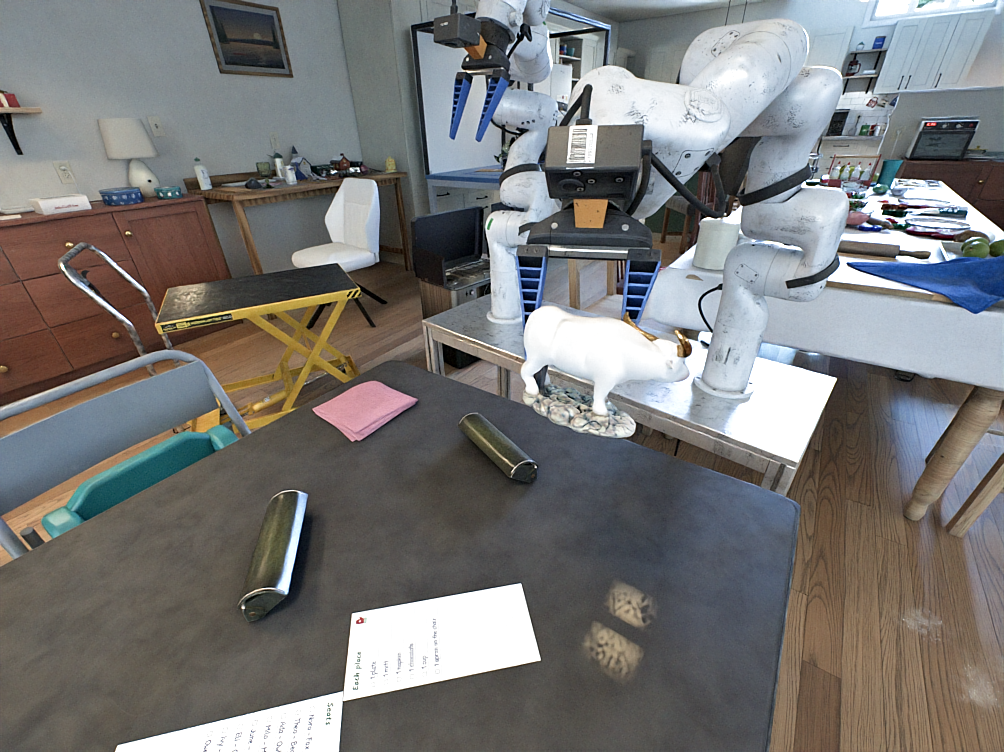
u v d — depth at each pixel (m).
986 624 1.185
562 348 0.314
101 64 2.532
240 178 3.268
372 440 0.783
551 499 0.650
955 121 3.457
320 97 3.616
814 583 1.302
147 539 0.606
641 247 0.372
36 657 0.472
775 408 0.909
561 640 0.473
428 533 0.602
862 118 6.218
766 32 0.507
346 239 3.165
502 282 1.275
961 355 1.173
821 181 2.761
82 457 0.869
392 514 0.633
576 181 0.319
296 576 0.549
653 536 0.588
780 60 0.497
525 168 1.170
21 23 2.257
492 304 1.339
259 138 3.324
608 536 0.590
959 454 1.325
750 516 0.613
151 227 2.571
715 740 0.394
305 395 2.293
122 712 0.425
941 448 1.361
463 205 4.535
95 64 2.513
